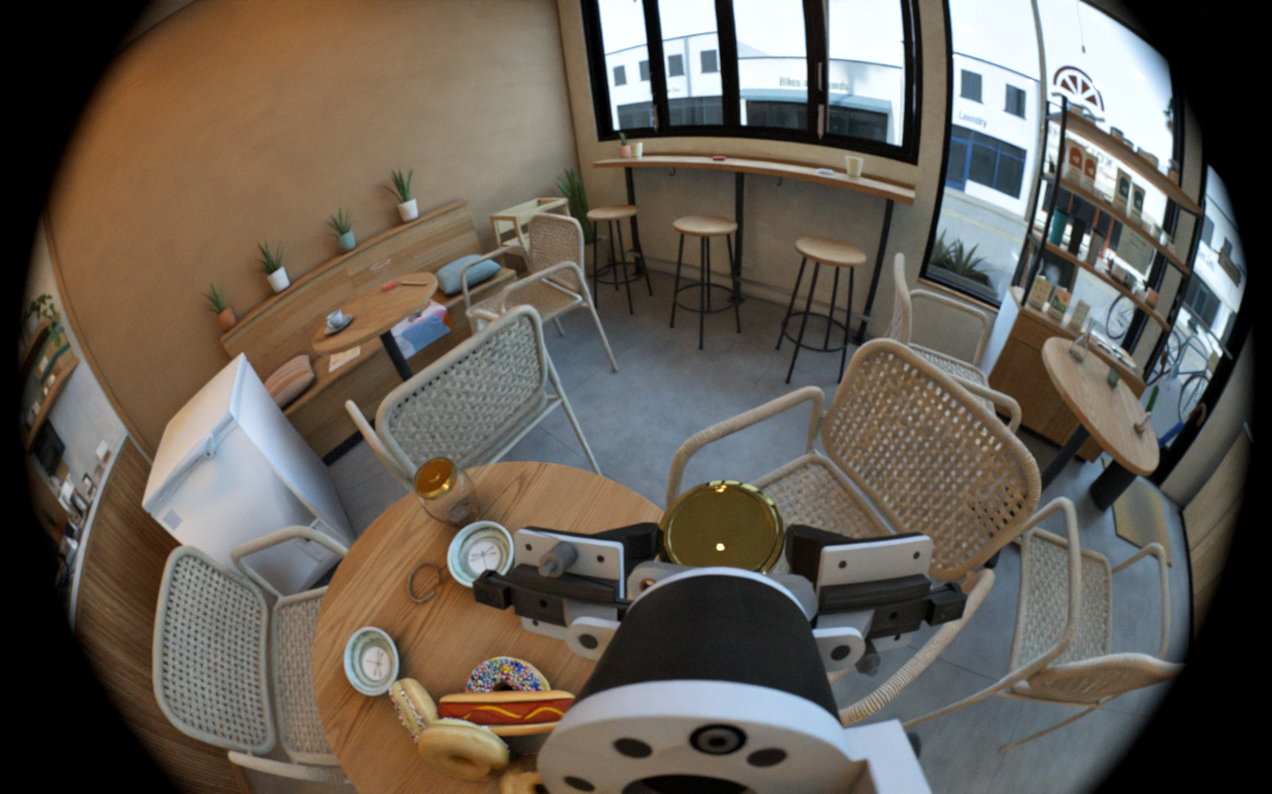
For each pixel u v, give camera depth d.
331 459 1.501
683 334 2.106
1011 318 1.050
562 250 1.593
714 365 1.856
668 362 1.912
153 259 0.544
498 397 0.889
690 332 2.116
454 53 1.491
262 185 1.016
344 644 0.286
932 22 0.659
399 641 0.307
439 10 1.215
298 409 1.272
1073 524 0.297
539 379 1.045
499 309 1.291
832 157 1.509
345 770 0.139
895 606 0.079
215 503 0.549
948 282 1.447
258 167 0.944
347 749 0.166
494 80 1.808
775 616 0.061
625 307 2.429
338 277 1.540
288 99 0.881
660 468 1.393
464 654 0.306
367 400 1.596
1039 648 0.268
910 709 0.527
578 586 0.108
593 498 0.476
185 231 0.692
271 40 0.551
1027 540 0.473
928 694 0.540
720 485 0.188
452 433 0.794
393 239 1.729
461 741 0.171
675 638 0.054
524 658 0.308
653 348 2.023
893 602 0.081
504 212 2.238
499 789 0.178
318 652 0.265
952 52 0.709
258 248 1.146
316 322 1.514
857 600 0.085
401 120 1.508
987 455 0.414
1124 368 0.536
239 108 0.653
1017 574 0.696
